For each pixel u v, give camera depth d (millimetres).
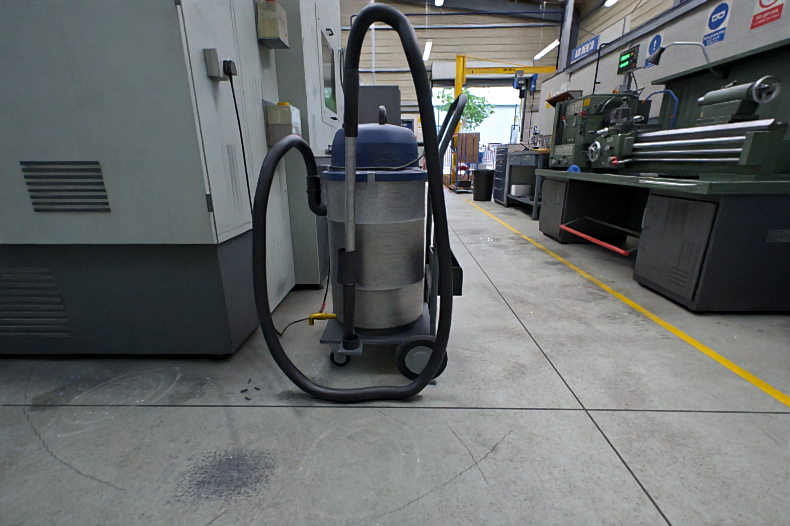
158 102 1099
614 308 1898
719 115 1940
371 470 921
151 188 1174
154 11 1030
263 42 1632
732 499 843
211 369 1370
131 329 1374
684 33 2983
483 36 11138
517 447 991
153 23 1039
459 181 8027
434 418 1103
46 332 1386
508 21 11010
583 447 991
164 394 1227
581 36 10620
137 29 1044
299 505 830
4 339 1399
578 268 2584
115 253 1288
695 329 1664
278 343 1178
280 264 1884
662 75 3226
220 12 1266
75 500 851
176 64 1068
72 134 1132
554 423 1080
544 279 2357
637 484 880
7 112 1118
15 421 1110
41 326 1376
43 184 1175
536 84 11487
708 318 1777
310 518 800
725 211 1654
